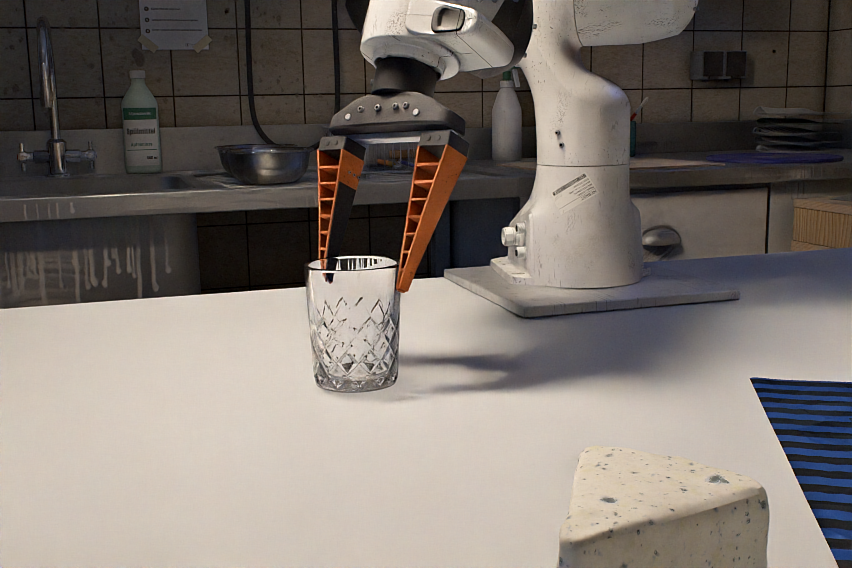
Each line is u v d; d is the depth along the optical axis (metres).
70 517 0.557
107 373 0.860
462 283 1.226
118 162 2.229
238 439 0.682
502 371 0.842
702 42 2.646
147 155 2.178
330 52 2.350
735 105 2.709
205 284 2.352
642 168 2.034
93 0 2.174
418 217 0.785
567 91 1.118
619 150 1.137
